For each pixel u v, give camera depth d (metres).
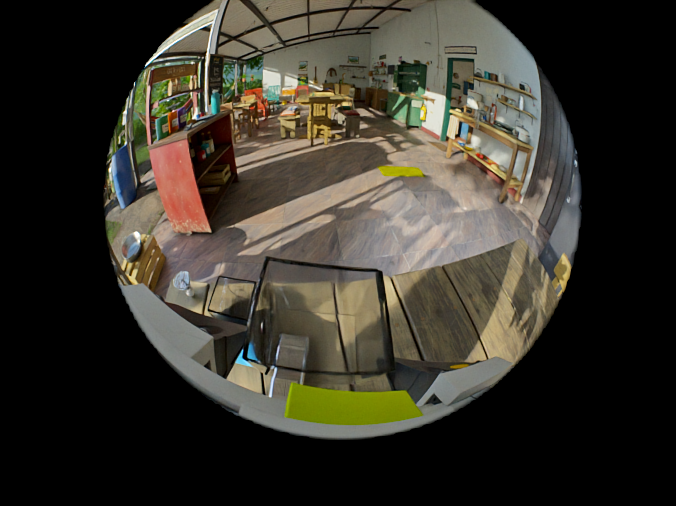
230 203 2.011
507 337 0.237
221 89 2.189
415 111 4.994
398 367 0.084
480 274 0.412
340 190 2.301
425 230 1.768
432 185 2.501
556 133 1.240
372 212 1.978
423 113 4.835
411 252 1.547
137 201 1.909
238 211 1.902
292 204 2.043
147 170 2.858
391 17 5.171
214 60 1.723
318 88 9.464
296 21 4.506
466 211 2.033
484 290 0.369
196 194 1.379
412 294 0.386
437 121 4.439
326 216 1.903
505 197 2.356
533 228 1.732
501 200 2.196
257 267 1.359
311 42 8.029
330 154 3.224
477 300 0.350
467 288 0.383
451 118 3.005
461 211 2.034
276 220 1.821
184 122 1.434
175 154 1.172
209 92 1.856
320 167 2.797
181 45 2.182
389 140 4.061
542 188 1.768
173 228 1.501
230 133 2.077
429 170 2.898
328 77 9.215
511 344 0.214
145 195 2.064
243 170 2.698
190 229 1.537
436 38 3.457
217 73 1.931
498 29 1.381
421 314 0.343
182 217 1.460
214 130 2.012
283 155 3.166
